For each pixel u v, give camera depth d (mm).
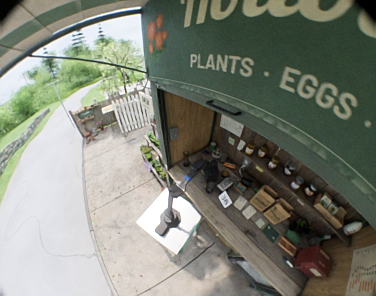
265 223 853
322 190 606
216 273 1145
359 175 102
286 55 140
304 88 147
